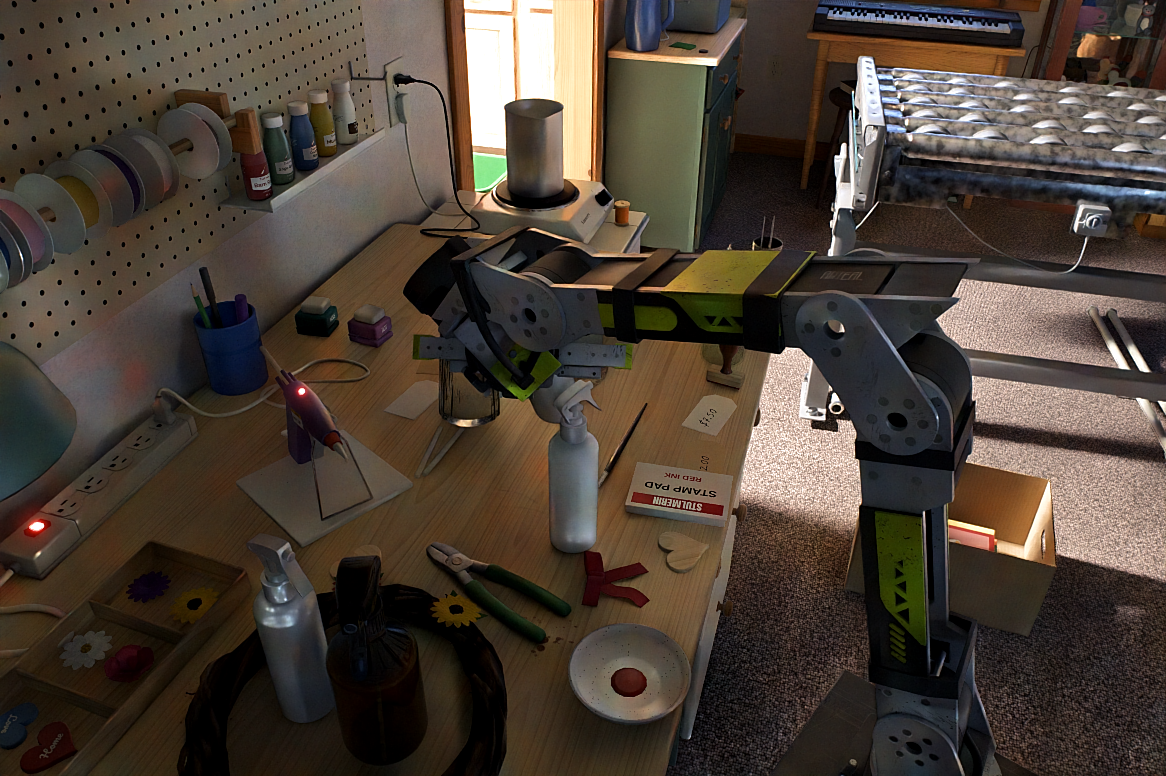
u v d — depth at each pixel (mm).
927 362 504
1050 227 3605
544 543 989
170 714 801
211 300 1206
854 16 3518
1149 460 2341
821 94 3704
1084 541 2085
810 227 3581
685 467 1099
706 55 2891
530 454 1121
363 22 1523
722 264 566
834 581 1980
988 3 3682
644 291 555
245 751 771
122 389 1127
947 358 513
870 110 2154
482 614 847
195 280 1225
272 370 1278
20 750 763
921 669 582
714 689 1740
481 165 2816
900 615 570
